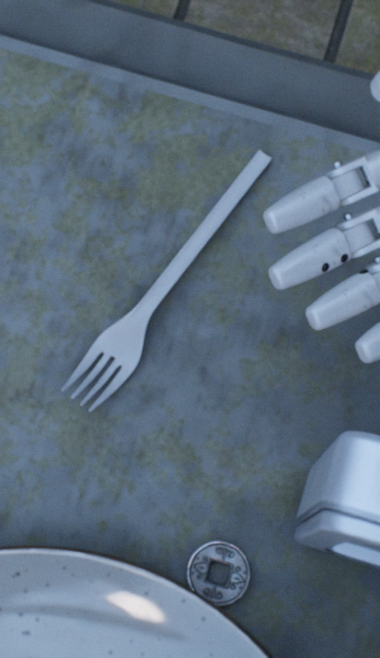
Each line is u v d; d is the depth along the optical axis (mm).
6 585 530
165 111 594
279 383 568
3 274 581
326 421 564
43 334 575
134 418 566
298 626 547
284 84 614
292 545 554
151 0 1218
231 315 575
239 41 621
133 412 567
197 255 581
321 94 613
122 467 562
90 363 566
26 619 533
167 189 587
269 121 593
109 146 592
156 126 594
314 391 567
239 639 517
